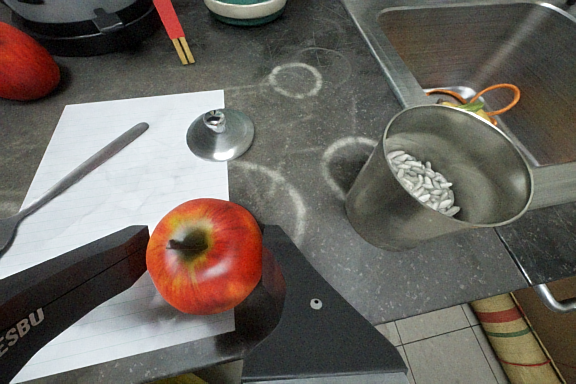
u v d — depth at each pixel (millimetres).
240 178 185
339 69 263
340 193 182
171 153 194
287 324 61
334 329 60
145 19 266
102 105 219
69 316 82
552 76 377
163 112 218
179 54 244
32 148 192
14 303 67
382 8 336
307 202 177
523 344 679
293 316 63
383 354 54
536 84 400
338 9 335
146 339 130
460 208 138
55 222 161
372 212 131
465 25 388
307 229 166
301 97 236
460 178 141
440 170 153
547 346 732
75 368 122
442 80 491
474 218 119
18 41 189
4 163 183
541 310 732
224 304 102
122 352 126
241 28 299
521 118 428
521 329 695
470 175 133
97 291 91
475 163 128
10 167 182
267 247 99
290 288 74
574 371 671
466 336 797
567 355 681
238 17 284
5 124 203
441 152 145
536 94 401
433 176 150
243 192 179
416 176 151
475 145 125
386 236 137
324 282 78
